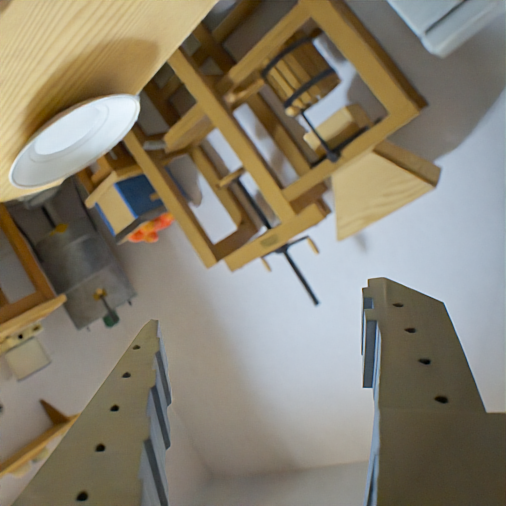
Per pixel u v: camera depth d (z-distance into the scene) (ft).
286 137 6.027
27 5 0.762
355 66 4.038
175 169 7.884
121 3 0.907
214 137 7.133
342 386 6.501
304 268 6.559
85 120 1.330
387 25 4.803
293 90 4.940
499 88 4.063
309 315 6.678
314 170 4.663
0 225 7.674
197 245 6.137
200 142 7.064
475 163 4.471
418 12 3.047
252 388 7.856
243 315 7.622
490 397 4.803
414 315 0.248
